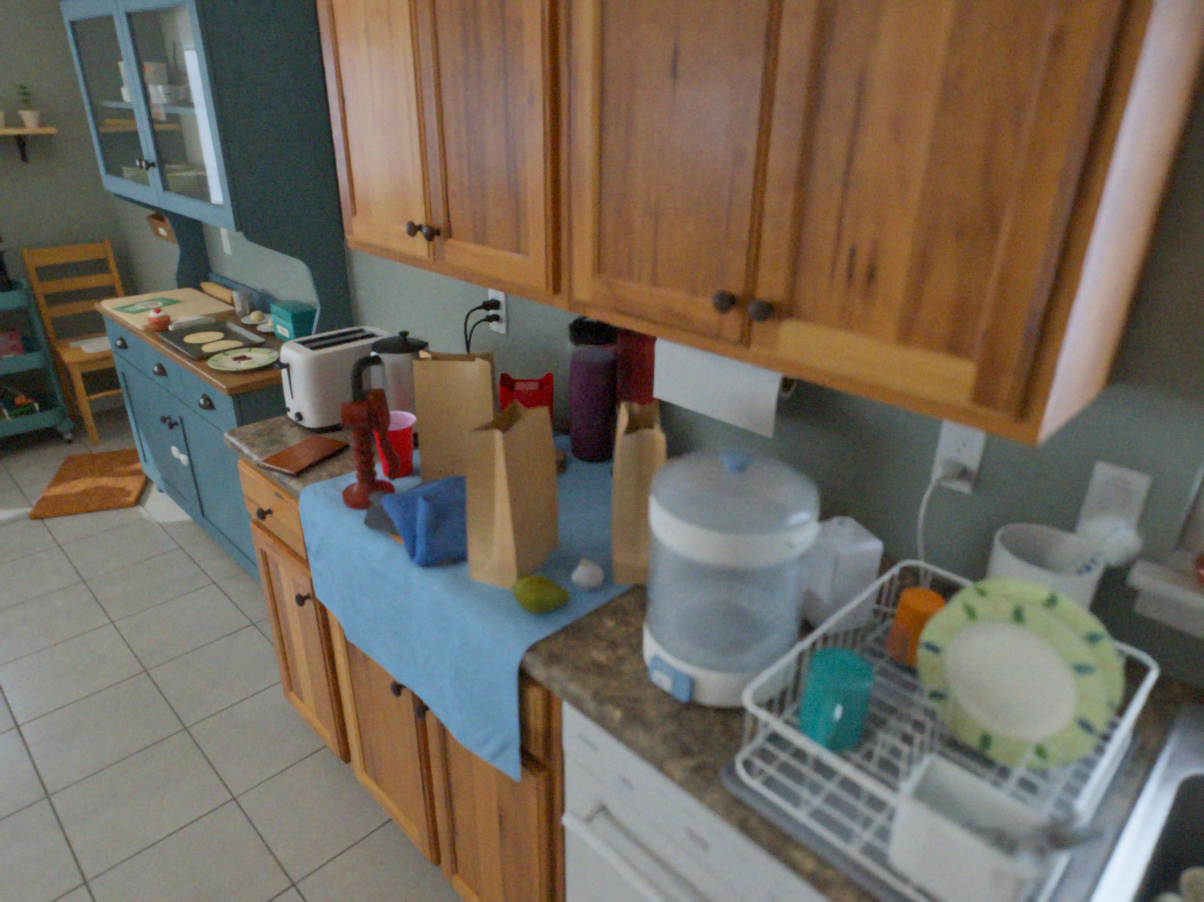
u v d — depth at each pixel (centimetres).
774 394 133.7
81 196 397.1
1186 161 95.0
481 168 139.5
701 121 104.5
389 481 163.4
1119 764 97.3
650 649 108.6
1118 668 88.2
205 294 319.9
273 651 253.4
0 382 397.1
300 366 178.7
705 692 103.3
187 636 259.6
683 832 102.8
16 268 387.4
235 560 281.2
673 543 97.6
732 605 116.9
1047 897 81.3
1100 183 76.1
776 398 133.6
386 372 172.9
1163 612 110.1
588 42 113.2
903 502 135.2
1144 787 94.1
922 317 91.0
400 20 142.5
